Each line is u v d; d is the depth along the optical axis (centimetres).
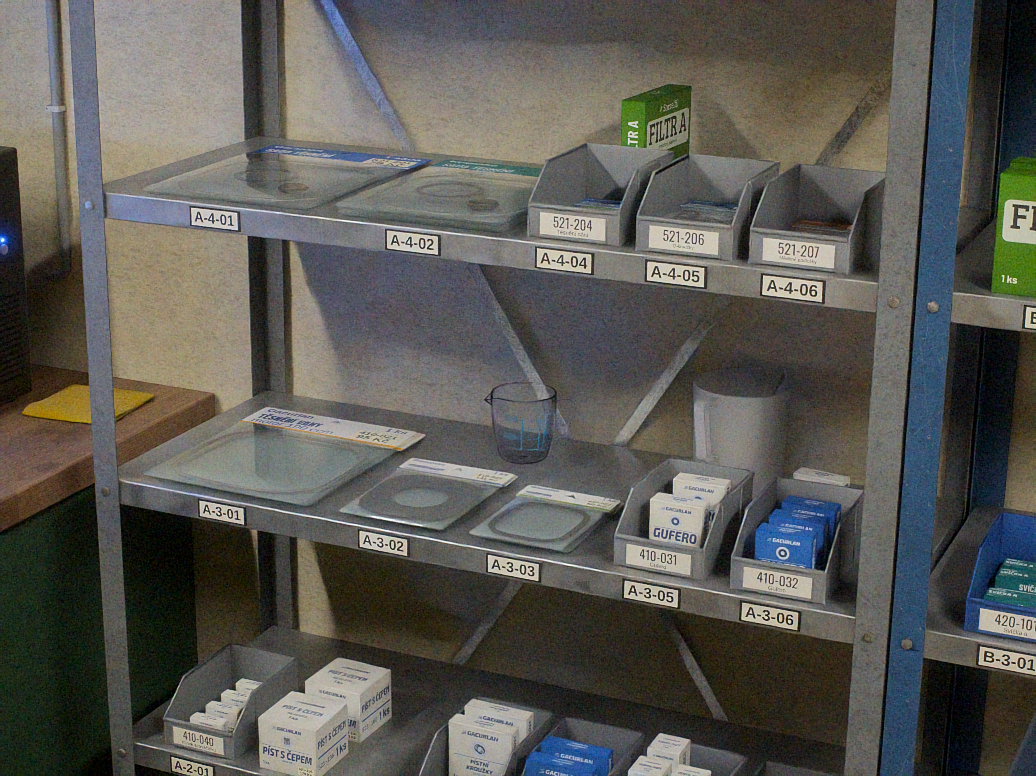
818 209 213.3
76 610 266.8
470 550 223.3
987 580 210.6
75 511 263.6
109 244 283.8
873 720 207.4
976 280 196.0
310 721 244.3
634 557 216.8
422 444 255.9
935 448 196.3
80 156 230.6
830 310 240.7
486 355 262.6
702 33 237.9
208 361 282.1
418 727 258.0
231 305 277.7
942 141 187.6
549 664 271.8
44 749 264.3
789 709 258.1
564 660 270.6
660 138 229.6
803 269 199.3
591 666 269.1
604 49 243.7
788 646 255.6
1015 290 190.5
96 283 234.7
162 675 288.7
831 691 254.8
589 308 254.3
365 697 253.2
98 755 276.3
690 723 259.9
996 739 246.9
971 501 234.9
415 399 269.2
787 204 210.5
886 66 228.2
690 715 262.1
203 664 258.6
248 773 246.3
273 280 271.9
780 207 208.3
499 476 241.1
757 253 200.8
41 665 261.2
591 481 243.5
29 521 254.6
